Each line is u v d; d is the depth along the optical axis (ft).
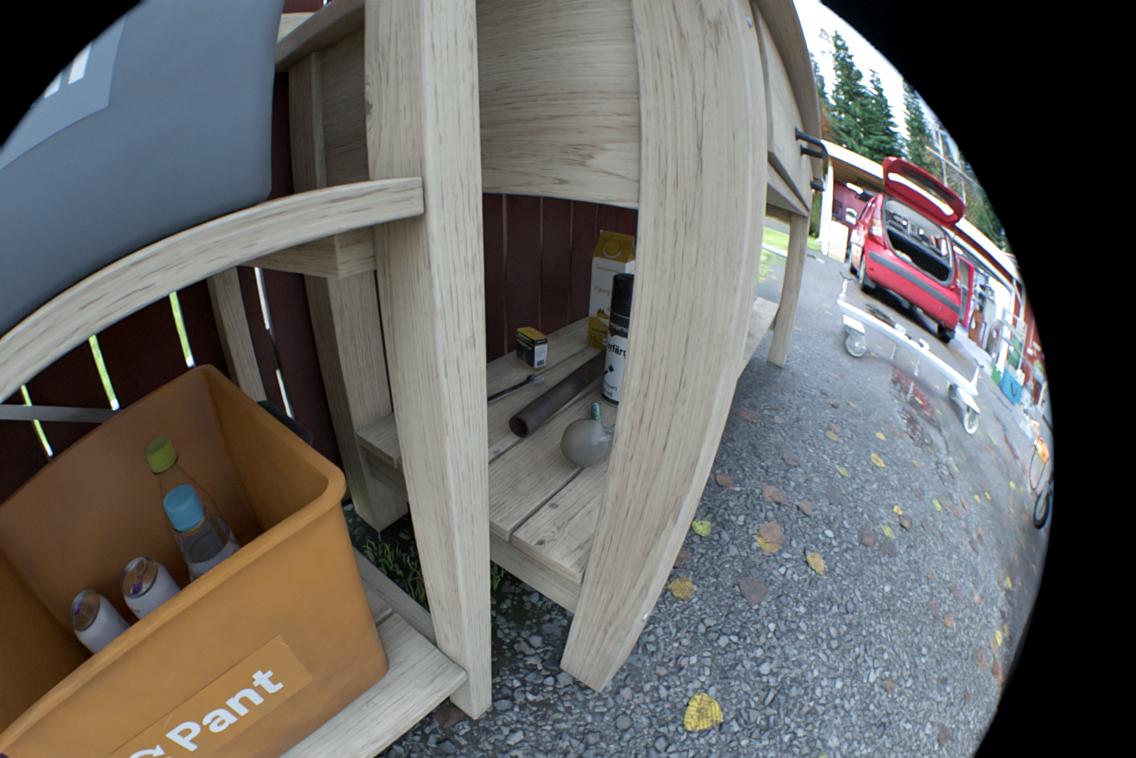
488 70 0.730
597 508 1.632
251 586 0.726
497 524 1.594
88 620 0.909
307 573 0.833
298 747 1.058
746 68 0.365
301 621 0.873
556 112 0.715
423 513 0.949
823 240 22.939
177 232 0.373
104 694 0.481
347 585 0.948
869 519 2.306
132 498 1.245
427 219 0.531
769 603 1.944
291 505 1.144
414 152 0.477
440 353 0.658
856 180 17.082
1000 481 2.301
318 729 1.118
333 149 1.238
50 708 0.346
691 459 0.917
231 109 0.313
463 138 0.487
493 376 2.450
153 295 0.314
